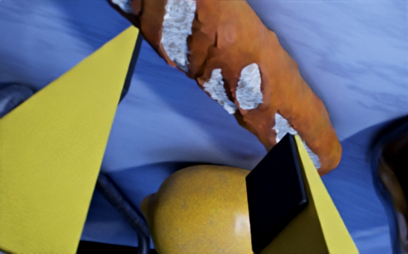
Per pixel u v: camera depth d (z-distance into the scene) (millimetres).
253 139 329
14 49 274
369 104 275
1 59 285
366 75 253
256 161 358
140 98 302
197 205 328
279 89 233
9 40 268
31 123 84
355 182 367
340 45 235
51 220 71
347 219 436
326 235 124
